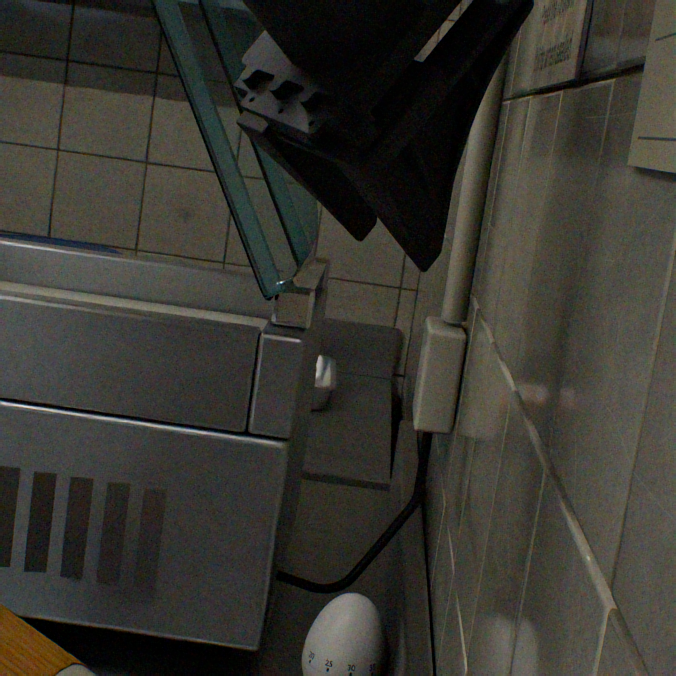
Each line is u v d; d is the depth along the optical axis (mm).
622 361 399
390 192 530
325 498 1516
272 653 1065
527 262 687
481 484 751
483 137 1000
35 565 1005
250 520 995
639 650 324
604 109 506
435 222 555
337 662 960
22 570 1009
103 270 1285
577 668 399
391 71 495
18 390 986
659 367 348
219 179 971
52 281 1289
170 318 976
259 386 978
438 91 501
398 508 1262
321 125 499
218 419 983
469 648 690
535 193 697
